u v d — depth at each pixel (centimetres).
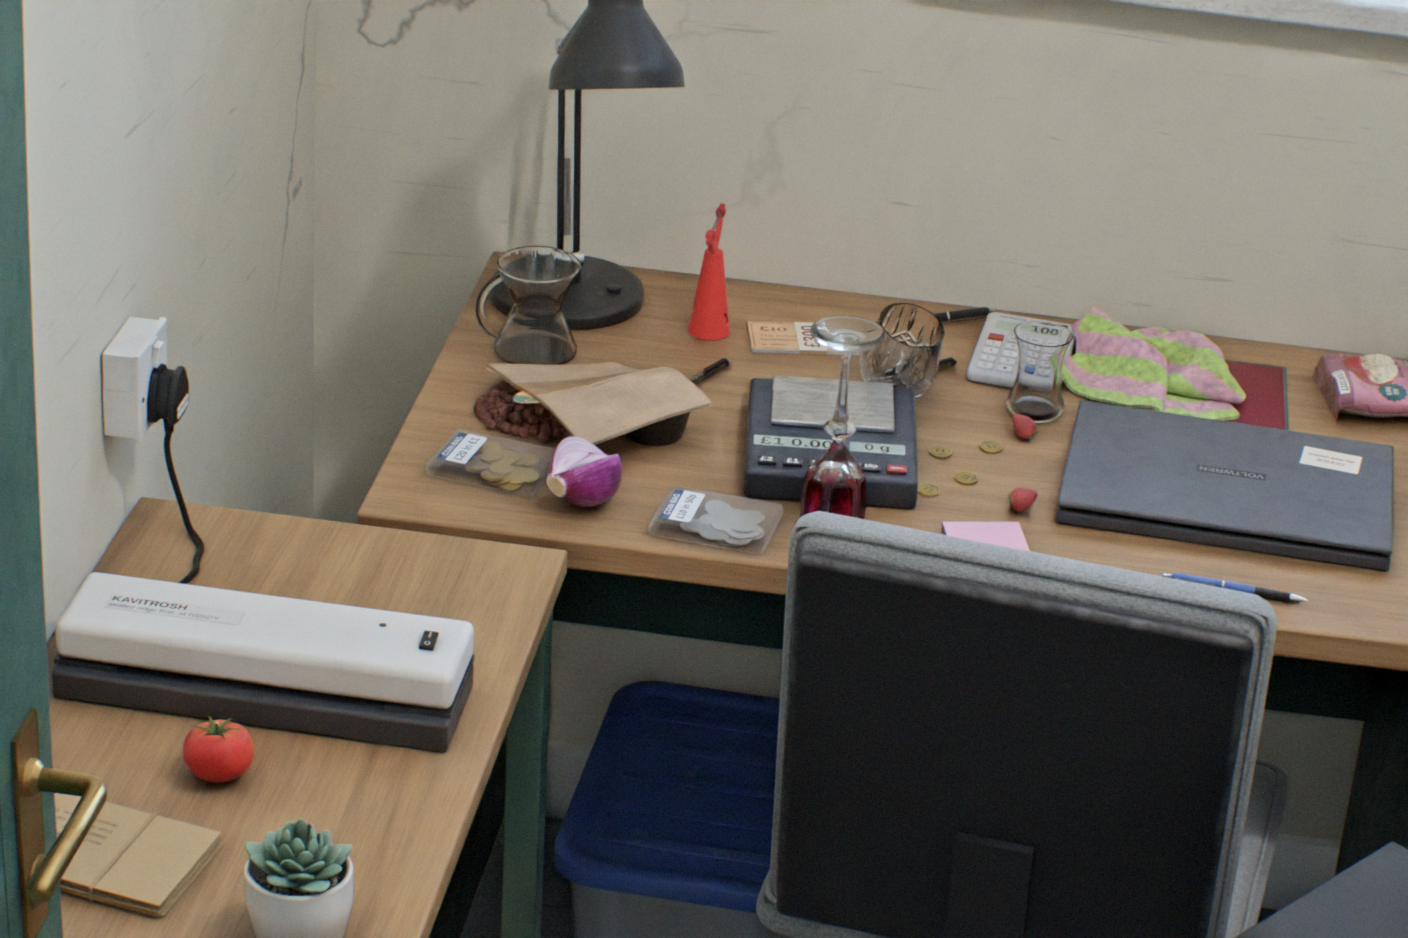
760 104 345.3
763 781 354.8
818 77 342.9
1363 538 303.4
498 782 381.1
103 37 271.3
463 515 301.8
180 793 255.8
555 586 290.8
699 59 343.9
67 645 265.8
